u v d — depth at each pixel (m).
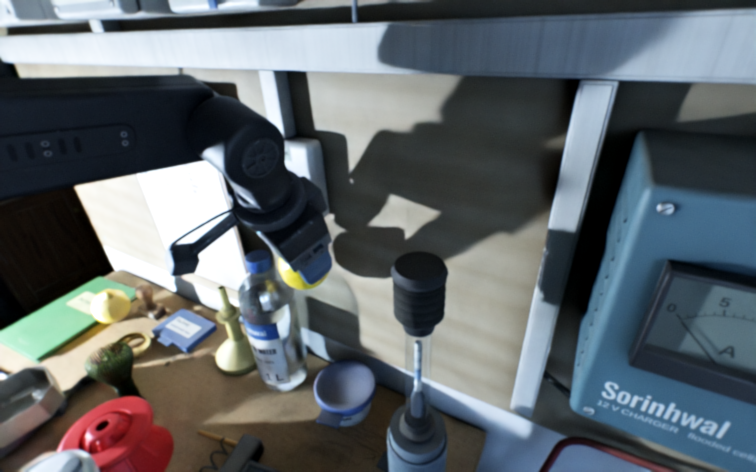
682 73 0.237
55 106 0.225
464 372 0.498
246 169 0.283
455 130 0.352
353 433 0.550
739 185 0.184
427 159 0.380
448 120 0.351
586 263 0.350
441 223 0.408
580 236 0.341
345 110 0.401
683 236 0.194
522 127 0.322
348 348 0.626
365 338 0.570
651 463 0.393
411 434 0.419
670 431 0.251
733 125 0.256
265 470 0.475
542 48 0.267
